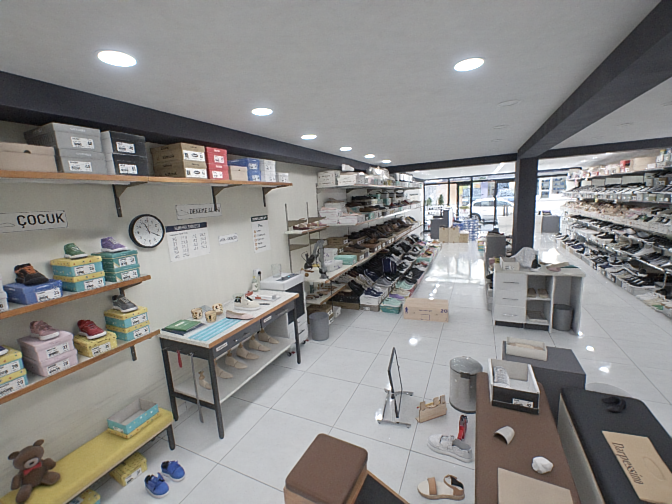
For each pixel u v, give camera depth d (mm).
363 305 4757
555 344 3396
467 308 4599
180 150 2171
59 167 1574
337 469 1535
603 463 1427
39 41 1164
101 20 1060
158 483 1900
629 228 6551
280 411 2578
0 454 1627
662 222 4961
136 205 2244
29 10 987
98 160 1700
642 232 5527
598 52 1563
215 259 2934
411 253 7455
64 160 1564
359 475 1538
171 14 1051
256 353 3013
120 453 1877
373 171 5720
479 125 3134
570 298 3846
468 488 1809
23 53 1241
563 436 1919
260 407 2644
